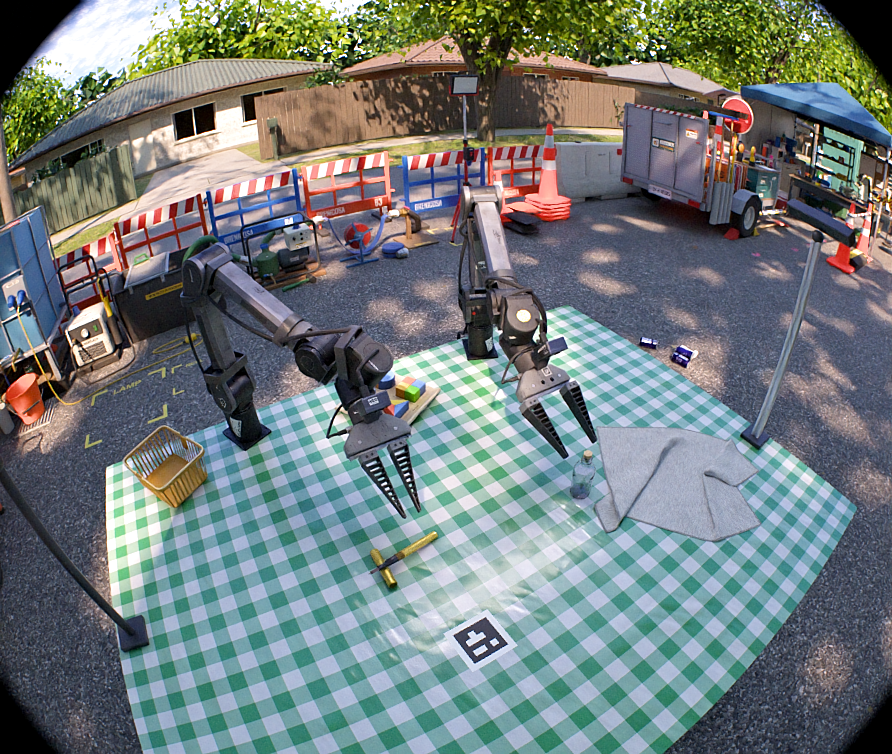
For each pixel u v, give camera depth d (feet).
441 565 2.516
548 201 16.206
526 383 2.788
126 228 12.469
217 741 1.604
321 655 2.065
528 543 2.611
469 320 3.912
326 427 3.458
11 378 8.988
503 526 2.717
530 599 2.318
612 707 1.780
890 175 18.447
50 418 8.158
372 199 16.713
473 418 3.497
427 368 4.022
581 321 4.608
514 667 2.010
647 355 4.106
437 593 2.372
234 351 3.155
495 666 2.021
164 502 2.840
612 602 2.257
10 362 7.768
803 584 2.113
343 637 2.155
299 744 1.661
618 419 3.429
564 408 3.554
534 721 1.770
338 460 3.185
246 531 2.686
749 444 3.122
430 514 2.807
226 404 3.051
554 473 3.035
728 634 1.982
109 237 11.034
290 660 2.028
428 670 2.014
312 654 2.066
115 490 2.898
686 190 15.389
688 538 2.532
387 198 16.976
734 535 2.499
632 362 4.021
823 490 2.664
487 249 3.121
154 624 2.091
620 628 2.126
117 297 9.859
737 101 12.909
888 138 12.778
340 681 1.954
